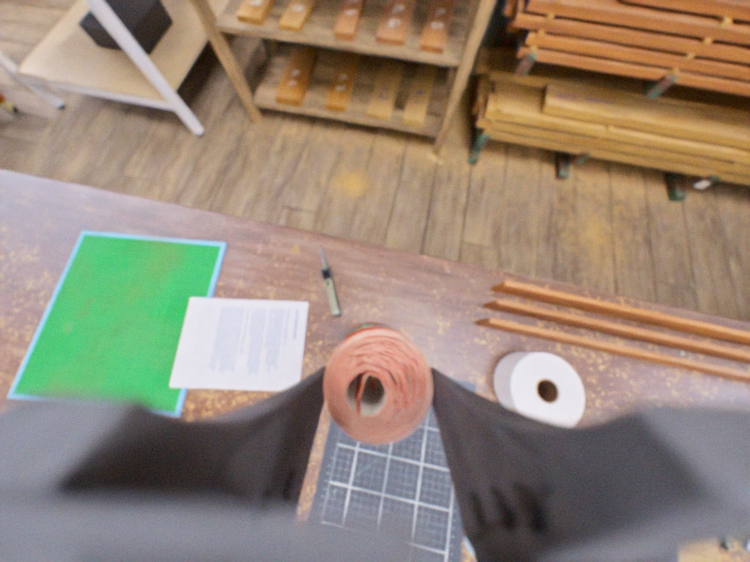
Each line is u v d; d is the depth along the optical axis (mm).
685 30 788
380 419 121
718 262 1296
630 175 1449
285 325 396
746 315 1218
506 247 1321
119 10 1342
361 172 1455
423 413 122
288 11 1071
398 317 401
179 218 451
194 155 1490
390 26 1039
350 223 1361
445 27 1033
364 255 431
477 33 898
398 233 1345
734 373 334
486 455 69
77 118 1576
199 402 366
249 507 61
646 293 1250
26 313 403
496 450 64
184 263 422
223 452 51
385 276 420
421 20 1083
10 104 1542
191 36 1444
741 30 760
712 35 784
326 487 334
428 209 1387
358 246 435
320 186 1428
